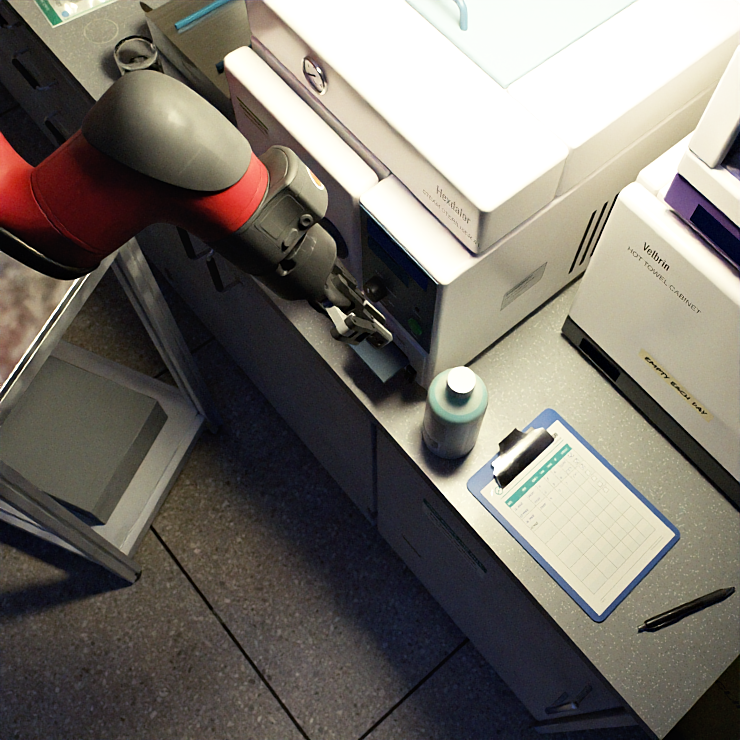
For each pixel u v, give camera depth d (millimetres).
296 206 670
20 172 631
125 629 1804
